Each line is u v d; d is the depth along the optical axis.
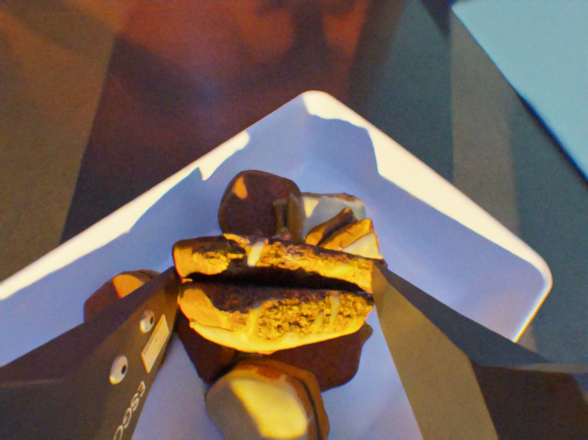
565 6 0.353
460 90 0.419
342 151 0.305
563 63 0.366
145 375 0.098
